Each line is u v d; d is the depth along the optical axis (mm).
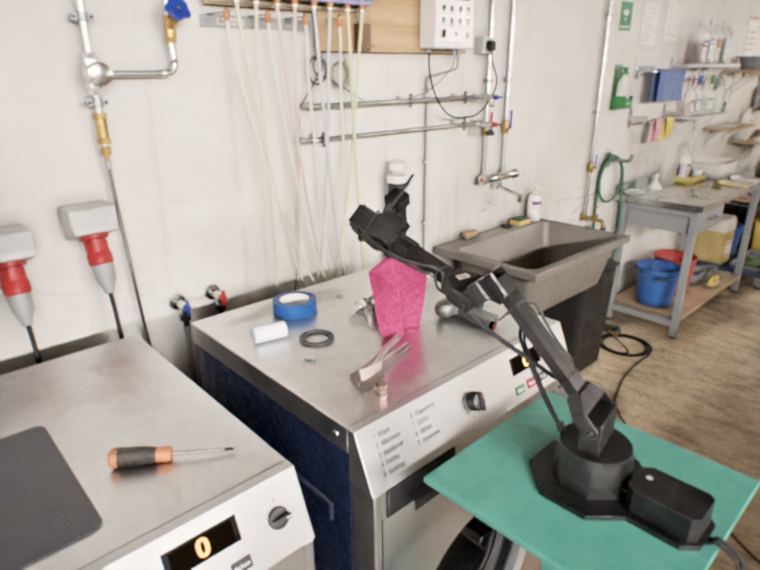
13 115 1355
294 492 943
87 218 1432
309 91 1768
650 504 905
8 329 1465
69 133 1446
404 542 1150
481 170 2643
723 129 4303
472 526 1722
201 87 1647
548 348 987
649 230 4198
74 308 1563
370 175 2180
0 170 1366
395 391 1164
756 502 2267
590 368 3293
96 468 946
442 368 1252
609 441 998
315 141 1828
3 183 1377
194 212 1730
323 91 1936
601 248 2486
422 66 2220
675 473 1039
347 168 2094
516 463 1070
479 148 2591
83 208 1434
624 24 3185
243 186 1821
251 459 964
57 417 1088
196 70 1624
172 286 1743
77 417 1087
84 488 901
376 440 1062
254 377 1288
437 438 1158
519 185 2888
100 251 1467
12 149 1371
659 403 2942
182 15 1439
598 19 2994
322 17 1815
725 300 4233
